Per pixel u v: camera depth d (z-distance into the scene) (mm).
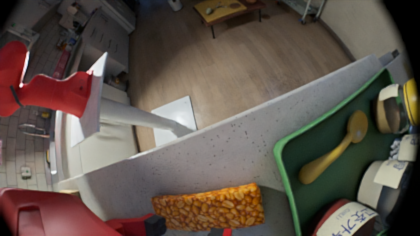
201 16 941
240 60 999
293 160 88
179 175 124
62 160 427
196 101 1073
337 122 75
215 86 1037
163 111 1155
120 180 153
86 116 326
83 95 325
